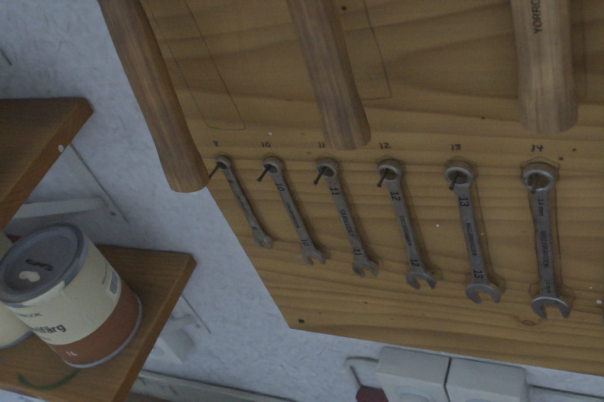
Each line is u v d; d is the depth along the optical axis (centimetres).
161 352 101.3
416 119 50.2
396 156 54.0
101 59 61.2
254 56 51.0
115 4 44.3
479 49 43.7
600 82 42.5
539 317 63.9
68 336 71.3
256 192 64.4
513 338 68.2
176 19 50.9
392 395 84.7
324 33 40.8
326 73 42.5
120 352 75.5
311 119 54.1
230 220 69.7
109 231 86.3
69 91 66.6
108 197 79.1
